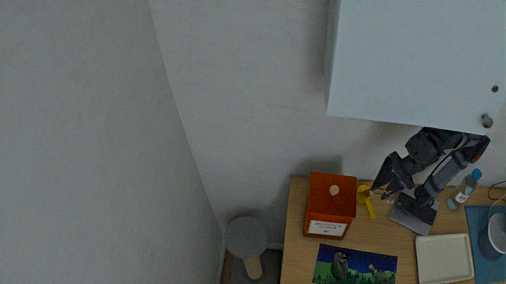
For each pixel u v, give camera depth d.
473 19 0.402
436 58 0.497
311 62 0.799
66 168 0.456
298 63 0.807
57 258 0.417
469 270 0.914
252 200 1.444
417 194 0.997
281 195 1.377
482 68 0.482
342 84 0.593
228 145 1.131
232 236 1.322
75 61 0.443
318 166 1.173
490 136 0.897
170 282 0.997
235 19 0.713
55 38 0.369
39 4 0.300
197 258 1.335
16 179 0.321
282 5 0.668
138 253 0.761
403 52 0.505
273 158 1.164
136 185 0.750
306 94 0.895
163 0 0.669
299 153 1.123
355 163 1.132
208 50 0.799
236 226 1.352
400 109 0.621
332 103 0.638
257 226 1.351
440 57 0.492
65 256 0.442
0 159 0.282
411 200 1.110
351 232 1.070
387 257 0.998
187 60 0.832
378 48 0.510
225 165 1.237
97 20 0.480
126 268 0.687
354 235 1.062
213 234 1.624
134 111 0.709
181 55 0.818
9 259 0.287
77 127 0.482
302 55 0.784
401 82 0.563
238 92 0.918
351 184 0.965
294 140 1.068
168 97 0.915
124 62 0.624
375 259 0.997
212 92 0.927
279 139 1.073
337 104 0.638
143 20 0.671
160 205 0.915
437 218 1.078
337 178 0.981
